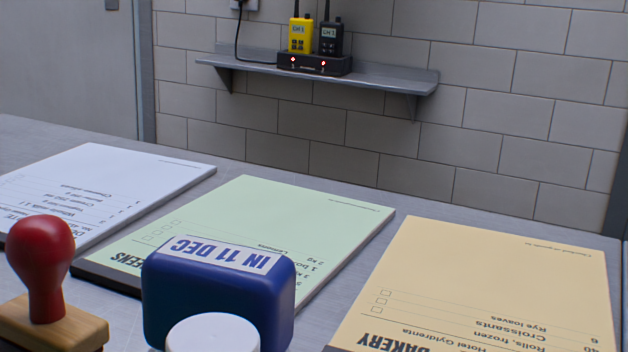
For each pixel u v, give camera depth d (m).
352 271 0.441
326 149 1.749
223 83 1.824
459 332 0.366
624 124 1.421
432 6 1.518
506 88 1.503
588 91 1.431
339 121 1.708
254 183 0.571
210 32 1.792
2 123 0.726
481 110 1.543
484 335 0.364
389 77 1.609
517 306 0.396
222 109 1.851
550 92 1.465
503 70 1.494
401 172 1.677
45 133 0.699
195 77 1.857
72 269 0.415
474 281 0.423
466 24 1.498
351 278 0.431
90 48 1.994
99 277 0.406
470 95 1.543
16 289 0.397
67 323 0.333
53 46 2.054
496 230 0.517
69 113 2.112
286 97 1.753
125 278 0.402
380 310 0.384
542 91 1.472
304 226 0.491
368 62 1.623
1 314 0.338
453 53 1.530
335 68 1.565
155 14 1.850
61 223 0.322
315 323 0.378
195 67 1.847
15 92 2.187
